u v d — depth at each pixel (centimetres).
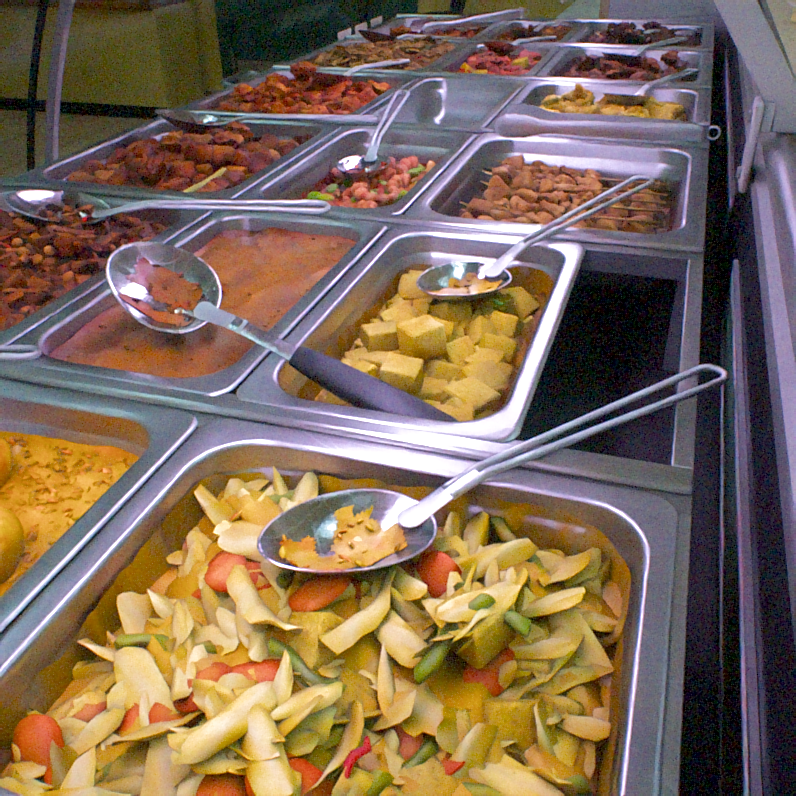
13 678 34.3
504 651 36.6
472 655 35.0
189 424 49.1
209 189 90.1
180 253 61.2
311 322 60.5
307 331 59.3
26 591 37.6
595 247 72.8
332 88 129.8
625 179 101.4
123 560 40.7
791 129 71.4
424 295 70.0
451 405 54.8
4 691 33.9
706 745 43.6
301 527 41.2
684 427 48.6
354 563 40.1
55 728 33.3
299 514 41.5
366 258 70.8
